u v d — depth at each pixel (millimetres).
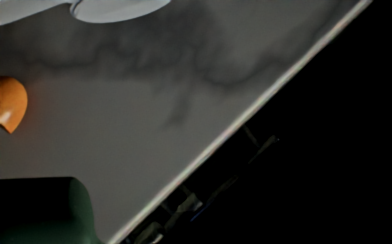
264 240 1287
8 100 350
